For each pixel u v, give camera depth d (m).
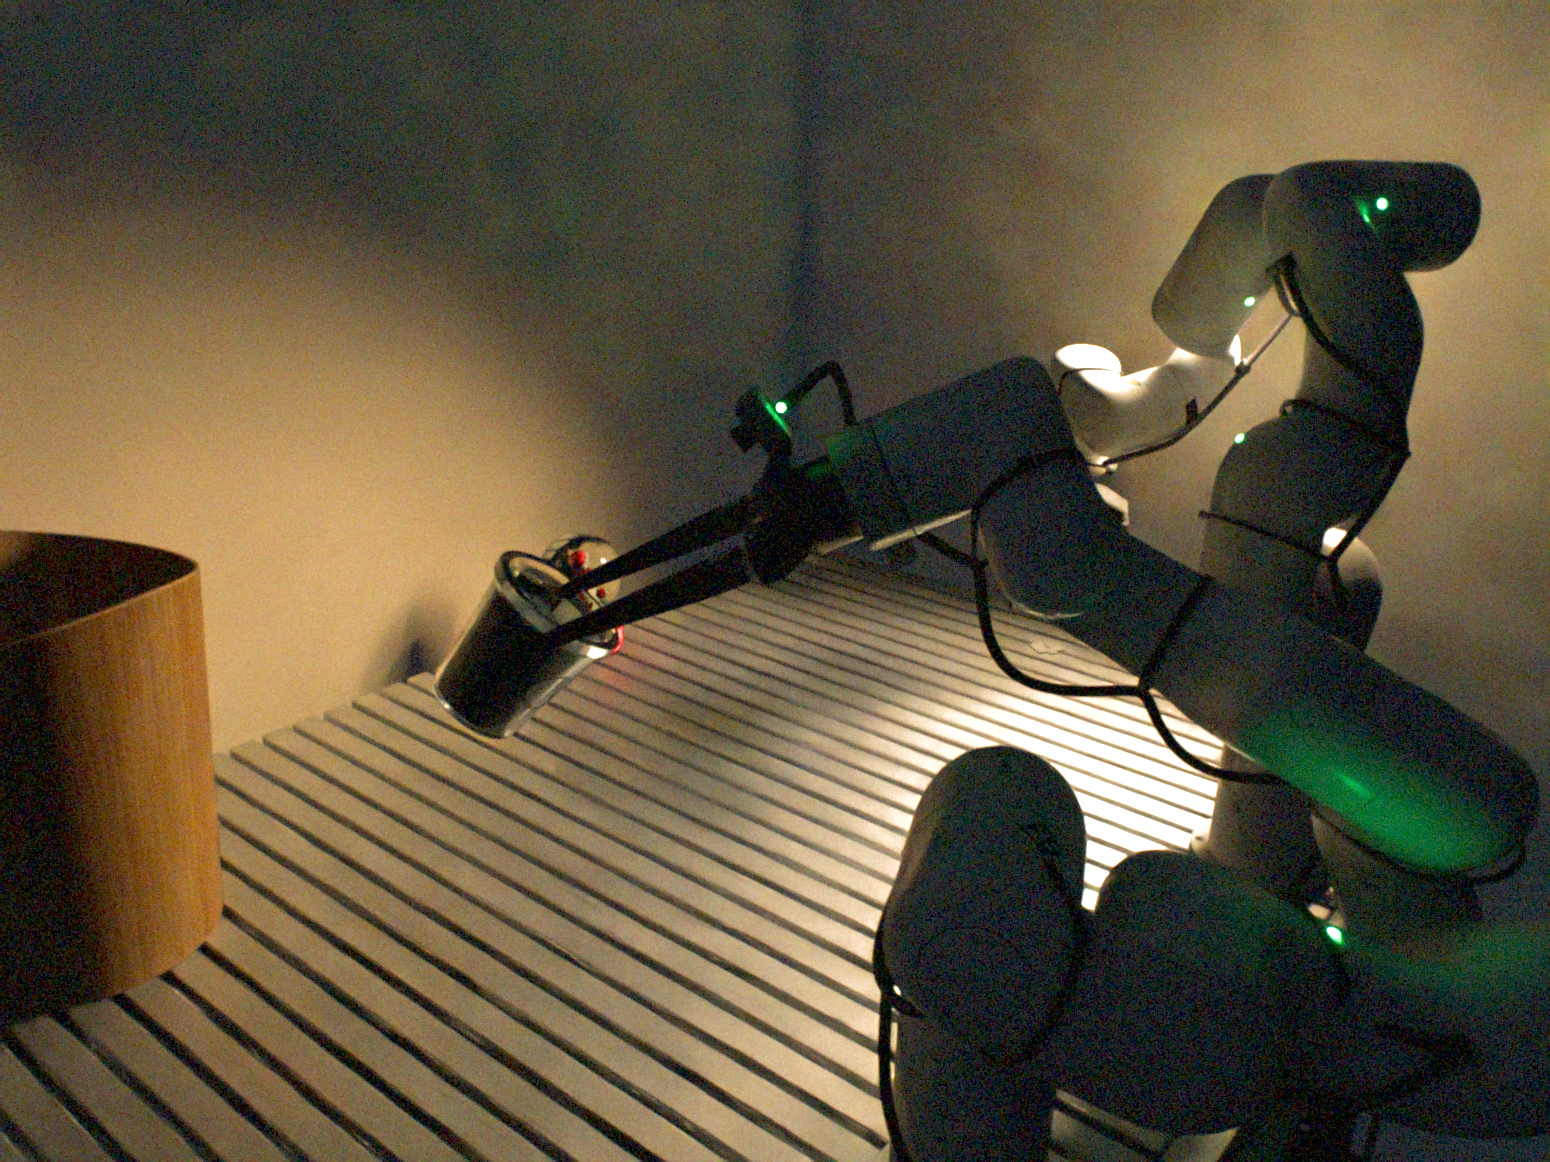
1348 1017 0.662
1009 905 0.604
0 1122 0.883
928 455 0.735
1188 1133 0.623
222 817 1.223
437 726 1.394
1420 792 0.699
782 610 1.713
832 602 1.743
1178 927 0.639
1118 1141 0.885
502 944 1.053
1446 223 1.003
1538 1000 0.651
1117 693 0.816
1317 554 0.967
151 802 0.956
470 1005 0.984
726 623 1.669
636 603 0.743
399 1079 0.912
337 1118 0.889
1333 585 0.994
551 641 0.759
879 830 1.223
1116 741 1.397
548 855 1.173
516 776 1.301
